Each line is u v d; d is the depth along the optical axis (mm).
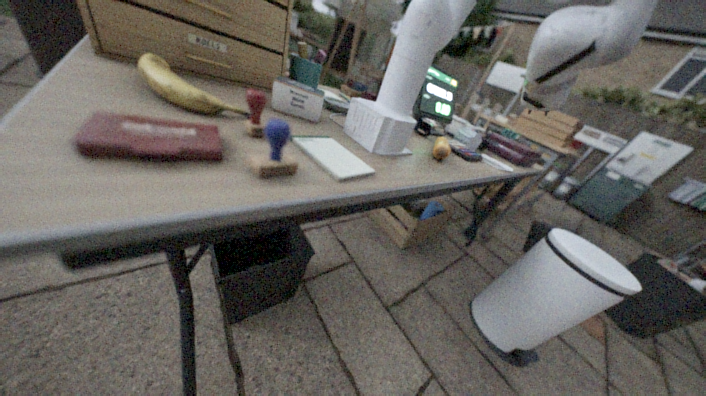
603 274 711
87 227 132
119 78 306
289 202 218
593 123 3982
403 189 345
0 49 1624
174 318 691
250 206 194
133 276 744
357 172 311
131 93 283
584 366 1110
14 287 622
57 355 549
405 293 1094
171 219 158
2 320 565
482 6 7805
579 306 775
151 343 626
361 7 2339
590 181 3776
